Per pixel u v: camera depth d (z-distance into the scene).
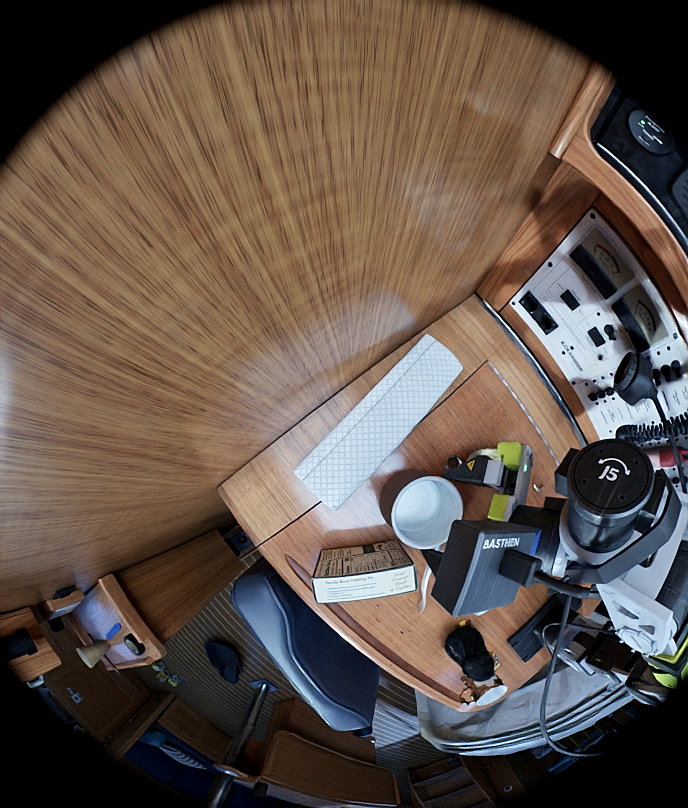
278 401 0.217
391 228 0.109
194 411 0.132
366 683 0.289
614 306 0.151
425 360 0.324
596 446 0.092
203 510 0.363
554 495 0.299
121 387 0.073
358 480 0.296
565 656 0.132
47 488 0.055
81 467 0.075
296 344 0.156
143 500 0.162
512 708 0.157
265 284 0.093
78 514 0.090
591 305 0.188
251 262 0.078
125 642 0.169
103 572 0.204
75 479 0.074
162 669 0.673
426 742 0.559
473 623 0.257
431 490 0.297
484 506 0.299
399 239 0.122
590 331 0.209
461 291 0.309
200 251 0.058
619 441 0.080
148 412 0.098
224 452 0.223
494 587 0.075
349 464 0.295
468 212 0.129
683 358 0.082
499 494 0.175
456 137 0.059
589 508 0.073
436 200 0.102
